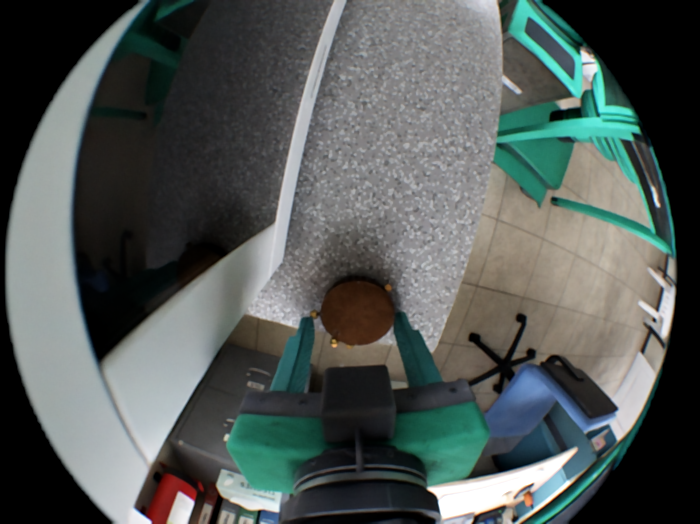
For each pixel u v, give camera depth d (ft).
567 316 4.199
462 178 0.765
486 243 3.815
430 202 0.796
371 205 0.806
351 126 0.731
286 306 0.921
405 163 0.761
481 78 0.640
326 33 0.489
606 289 3.969
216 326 0.358
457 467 0.350
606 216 1.716
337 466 0.294
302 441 0.363
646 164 0.528
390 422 0.342
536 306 4.135
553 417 4.124
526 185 3.027
